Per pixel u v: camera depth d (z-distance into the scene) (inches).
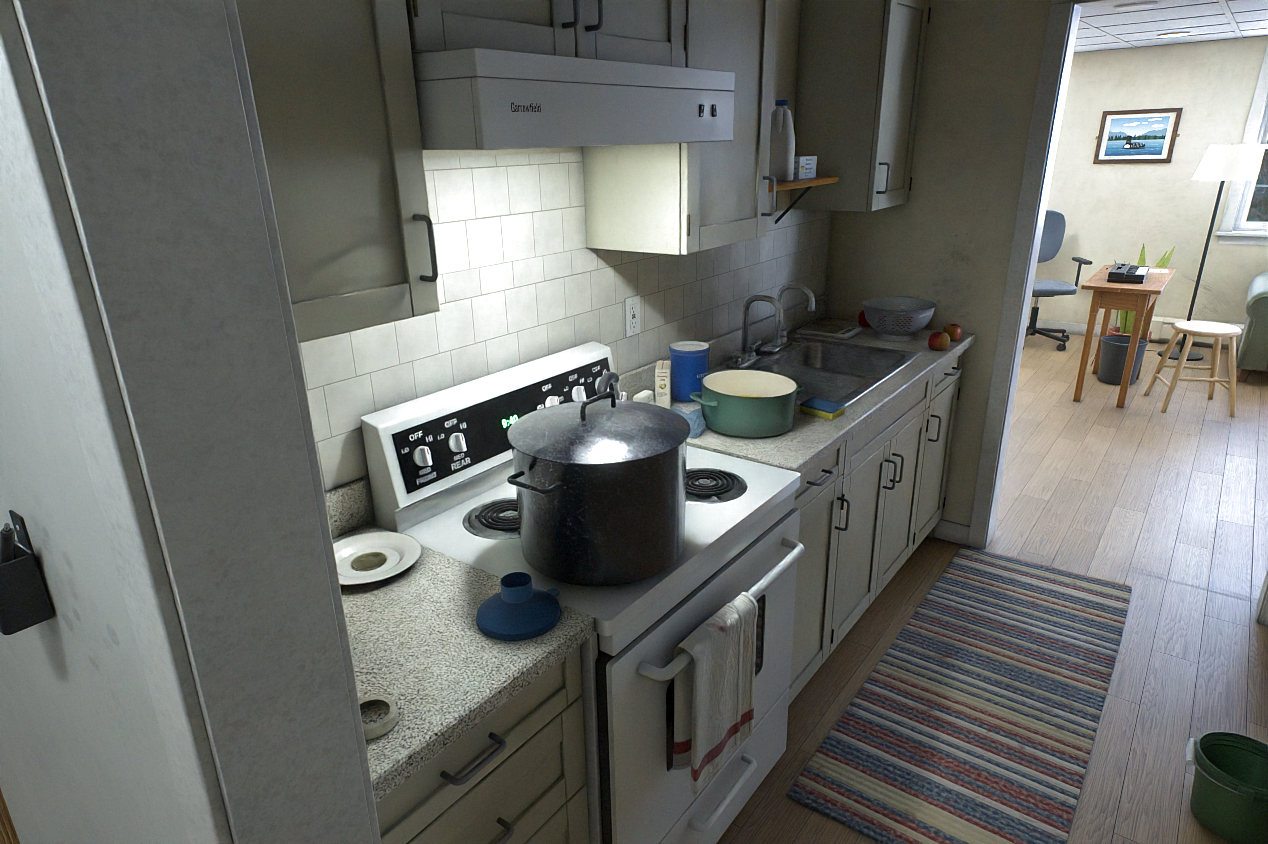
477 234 70.51
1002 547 132.66
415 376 67.99
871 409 90.76
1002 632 110.16
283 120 42.56
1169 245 244.60
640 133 58.62
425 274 51.51
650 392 88.74
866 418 89.48
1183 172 237.67
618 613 53.60
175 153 21.52
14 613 31.36
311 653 28.10
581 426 55.68
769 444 81.26
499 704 46.54
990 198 116.34
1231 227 234.40
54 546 30.13
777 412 82.08
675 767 62.41
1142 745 90.43
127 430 22.10
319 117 44.12
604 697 55.49
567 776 56.47
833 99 110.37
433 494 66.93
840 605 100.48
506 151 71.81
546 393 76.72
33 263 21.36
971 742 90.74
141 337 21.70
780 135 102.29
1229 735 81.91
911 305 127.57
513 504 69.09
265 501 25.53
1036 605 116.21
